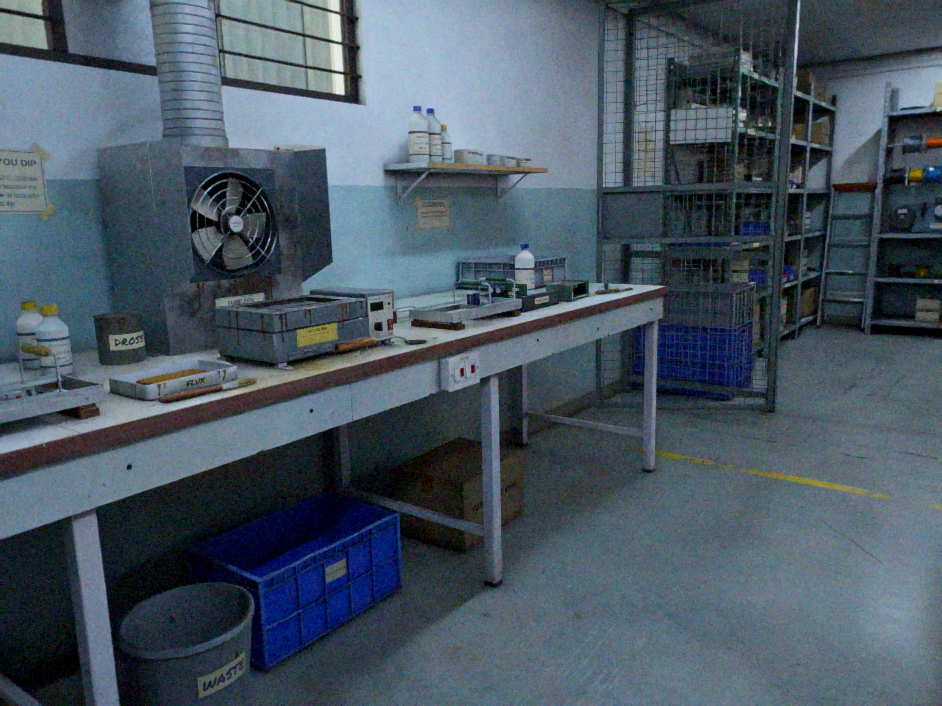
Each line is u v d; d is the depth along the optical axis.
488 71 3.140
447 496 2.449
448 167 2.654
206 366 1.559
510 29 3.239
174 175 1.638
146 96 1.954
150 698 1.478
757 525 2.611
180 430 1.304
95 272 1.889
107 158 1.791
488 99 3.158
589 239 4.011
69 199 1.823
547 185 3.609
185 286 1.787
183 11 1.792
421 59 2.796
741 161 5.175
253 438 1.432
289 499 2.475
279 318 1.576
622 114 4.185
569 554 2.425
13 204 1.725
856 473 3.085
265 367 1.617
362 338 1.704
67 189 1.817
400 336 1.813
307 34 2.376
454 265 3.076
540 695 1.733
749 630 1.976
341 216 2.543
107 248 1.908
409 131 2.629
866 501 2.799
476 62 3.068
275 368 1.599
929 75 6.052
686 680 1.776
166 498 2.109
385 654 1.907
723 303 4.180
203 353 1.801
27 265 1.761
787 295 6.582
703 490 2.938
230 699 1.539
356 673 1.833
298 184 2.018
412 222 2.840
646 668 1.824
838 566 2.309
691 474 3.115
